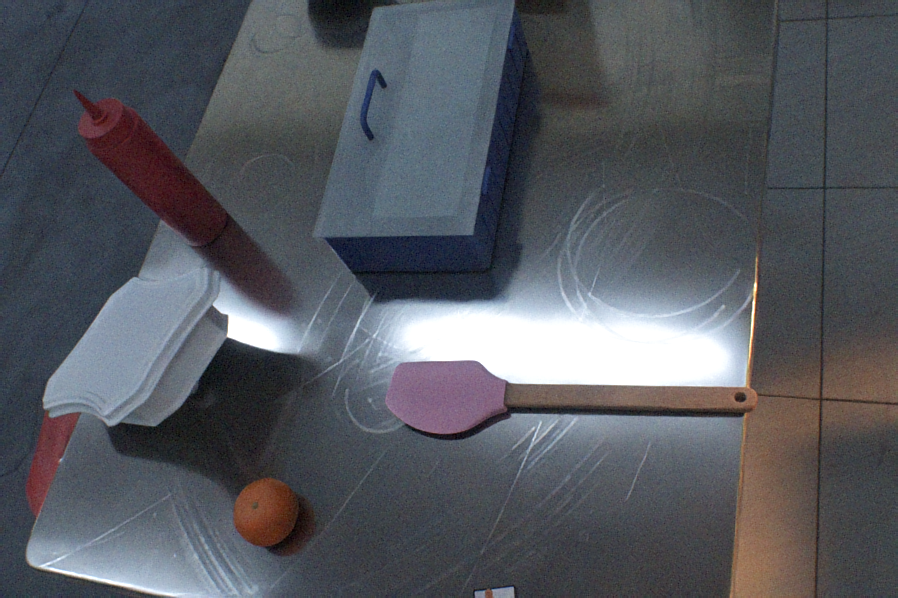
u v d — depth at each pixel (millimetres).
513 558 659
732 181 755
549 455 688
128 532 769
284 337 817
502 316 759
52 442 1228
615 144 809
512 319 755
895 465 1315
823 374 1410
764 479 1362
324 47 988
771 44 809
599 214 778
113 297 849
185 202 849
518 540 665
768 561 1306
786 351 1446
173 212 850
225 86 1006
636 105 822
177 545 748
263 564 717
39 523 801
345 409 762
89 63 2371
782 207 1569
